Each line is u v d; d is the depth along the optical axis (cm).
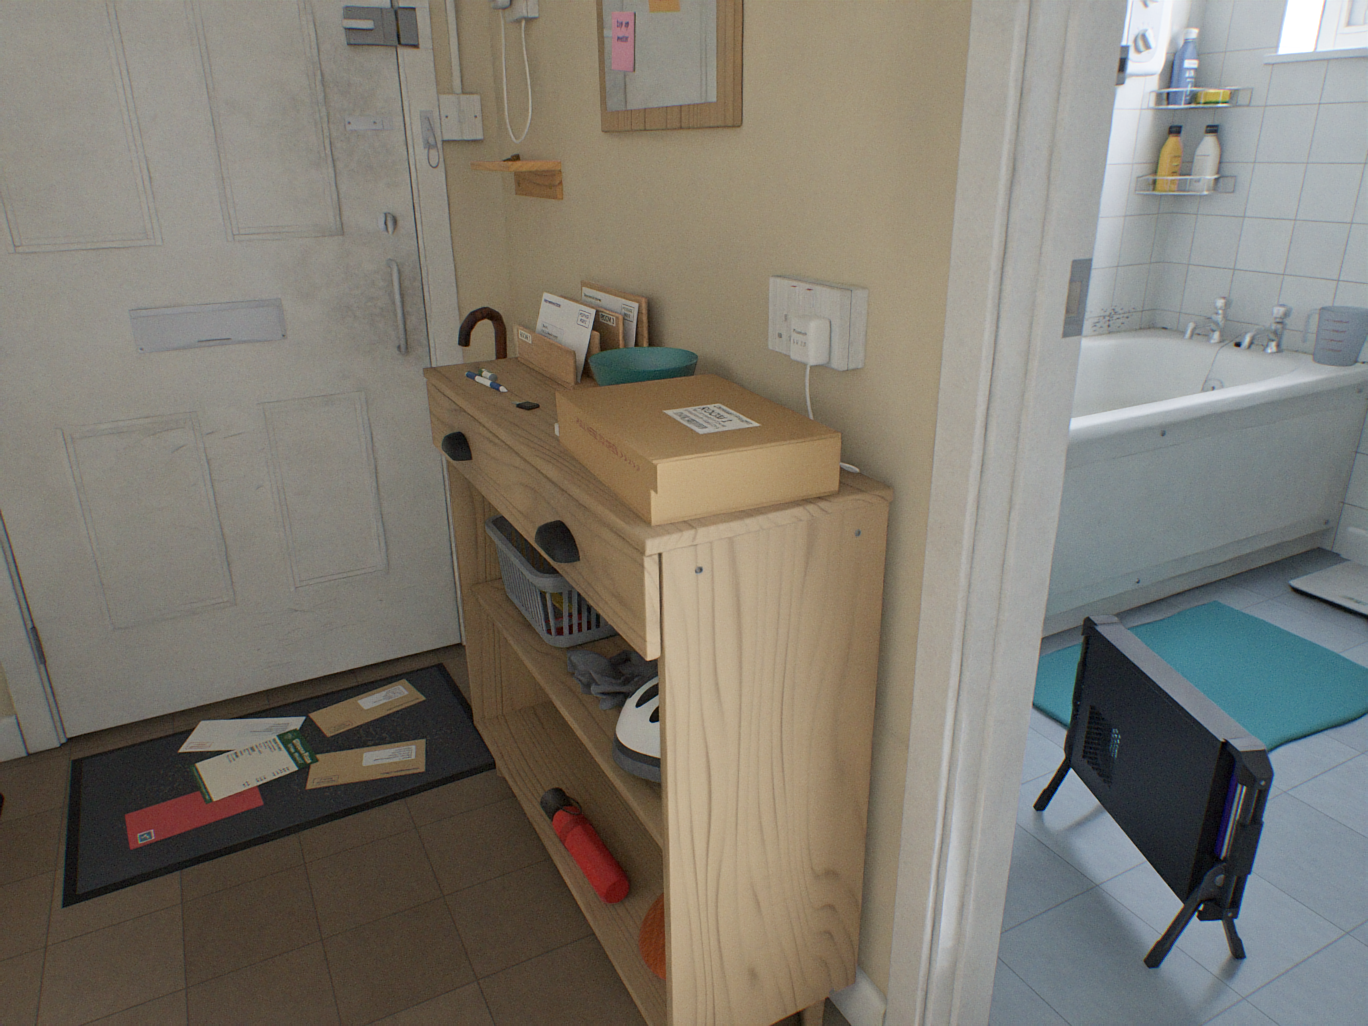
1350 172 255.8
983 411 89.6
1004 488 92.9
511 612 162.3
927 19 88.0
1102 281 298.1
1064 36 79.0
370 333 200.6
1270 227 276.8
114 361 180.5
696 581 92.8
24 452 178.4
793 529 96.5
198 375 188.0
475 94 193.8
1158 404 224.6
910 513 102.9
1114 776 154.9
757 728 102.9
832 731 108.5
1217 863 133.3
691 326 139.4
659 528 90.6
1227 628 233.9
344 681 218.8
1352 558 271.7
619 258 157.3
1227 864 130.4
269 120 180.0
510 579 161.2
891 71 93.3
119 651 197.3
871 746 112.5
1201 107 285.6
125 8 164.7
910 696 108.7
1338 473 267.6
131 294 178.4
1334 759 185.7
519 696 185.0
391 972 141.3
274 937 147.9
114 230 174.0
